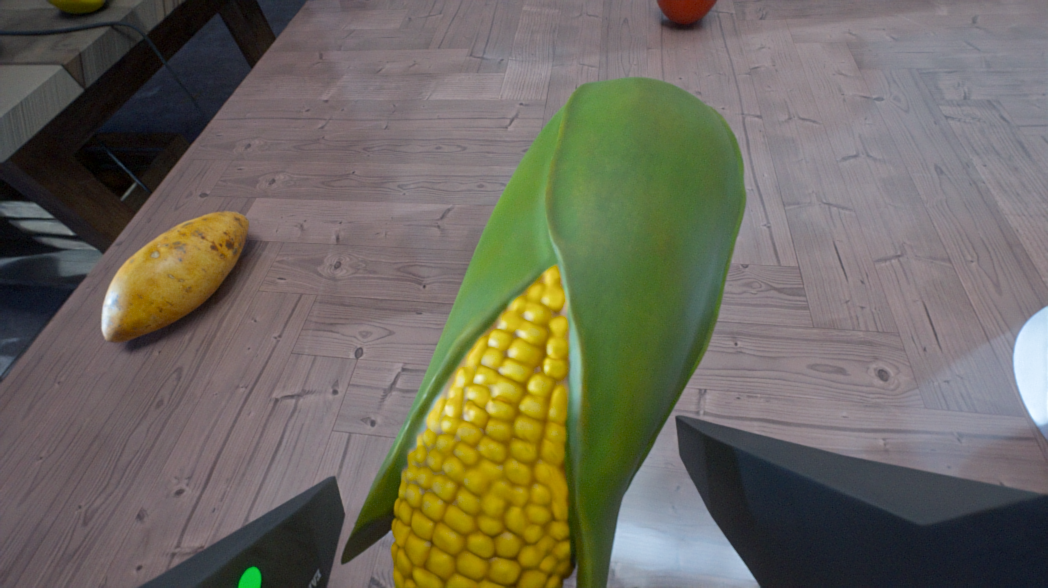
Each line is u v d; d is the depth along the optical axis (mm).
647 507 232
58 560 242
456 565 79
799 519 67
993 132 358
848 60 426
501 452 79
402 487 89
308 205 379
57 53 641
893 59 421
